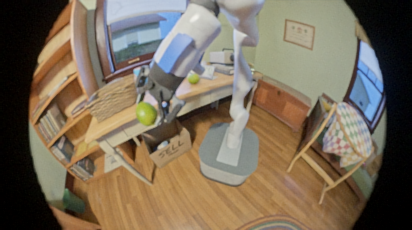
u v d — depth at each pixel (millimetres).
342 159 267
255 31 212
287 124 1283
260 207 595
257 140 809
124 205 522
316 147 728
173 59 125
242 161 669
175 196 701
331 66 581
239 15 96
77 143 478
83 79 290
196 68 202
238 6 79
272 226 424
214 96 660
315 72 885
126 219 422
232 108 593
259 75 811
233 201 673
